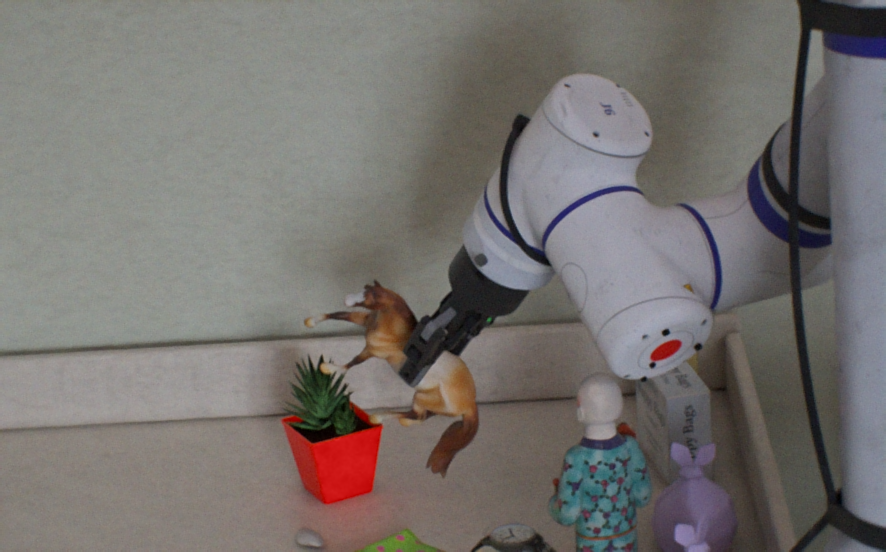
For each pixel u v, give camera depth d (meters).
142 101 2.481
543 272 2.071
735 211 1.972
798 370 2.567
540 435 2.456
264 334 2.571
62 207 2.526
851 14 1.470
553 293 2.544
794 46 2.438
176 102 2.480
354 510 2.317
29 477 2.451
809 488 2.617
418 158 2.494
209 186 2.512
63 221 2.531
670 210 1.982
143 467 2.455
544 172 1.990
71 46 2.462
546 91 2.464
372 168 2.500
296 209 2.519
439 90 2.467
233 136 2.492
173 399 2.554
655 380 2.316
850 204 1.526
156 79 2.472
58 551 2.278
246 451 2.474
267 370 2.538
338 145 2.492
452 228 2.521
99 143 2.499
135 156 2.503
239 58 2.461
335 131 2.486
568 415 2.500
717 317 2.507
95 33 2.456
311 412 2.339
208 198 2.517
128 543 2.284
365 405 2.549
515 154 2.021
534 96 2.466
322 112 2.479
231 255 2.540
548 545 2.111
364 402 2.548
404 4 2.435
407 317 2.161
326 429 2.338
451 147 2.489
